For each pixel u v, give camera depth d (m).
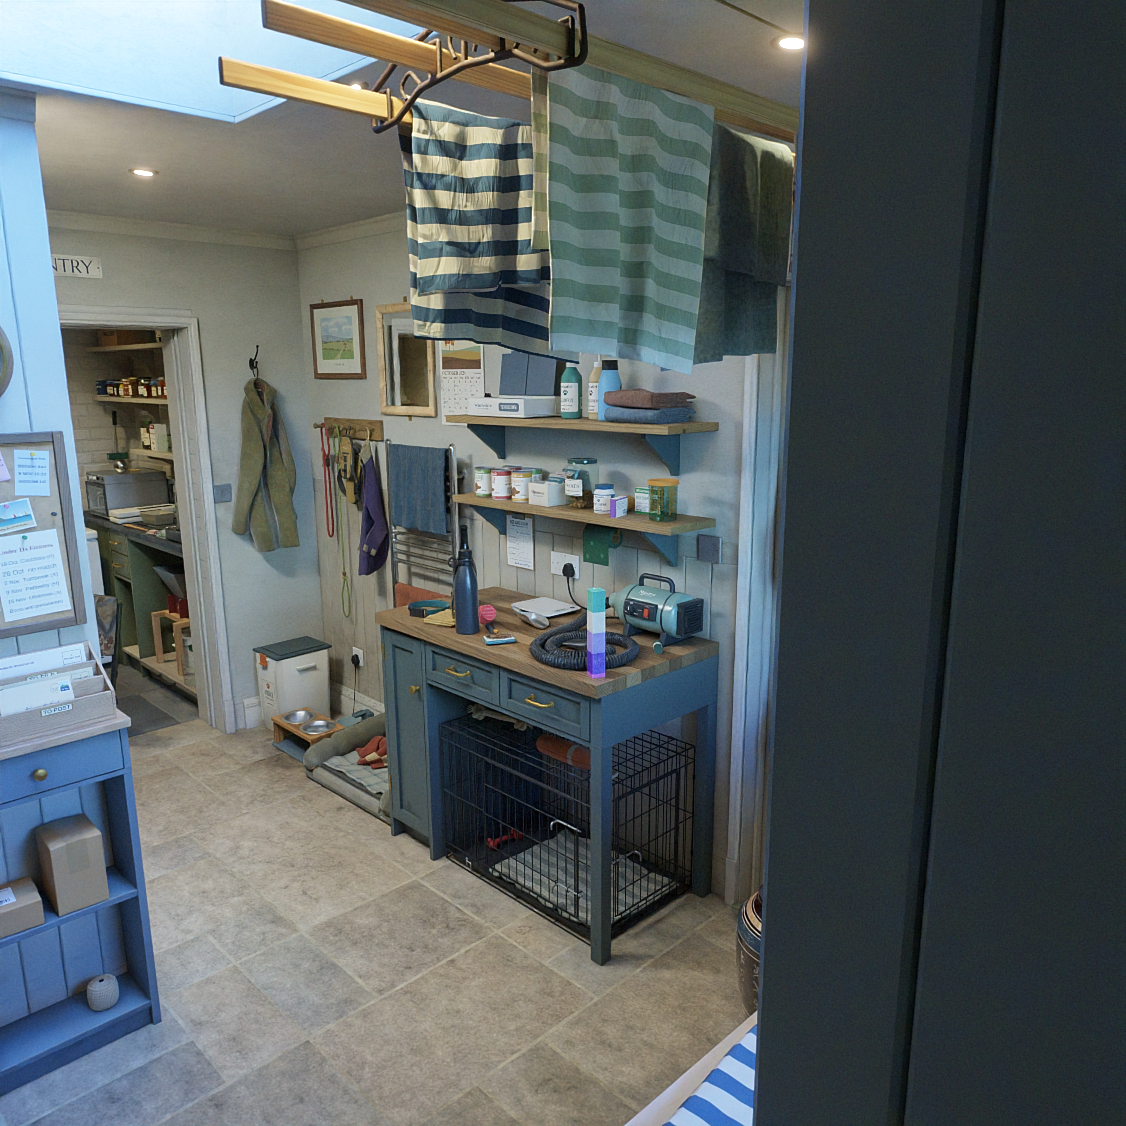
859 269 0.089
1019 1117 0.091
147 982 2.460
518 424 3.058
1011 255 0.079
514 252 1.527
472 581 2.969
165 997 2.593
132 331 5.329
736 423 2.726
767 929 0.110
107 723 2.259
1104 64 0.072
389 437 4.059
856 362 0.091
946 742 0.090
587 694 2.538
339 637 4.674
